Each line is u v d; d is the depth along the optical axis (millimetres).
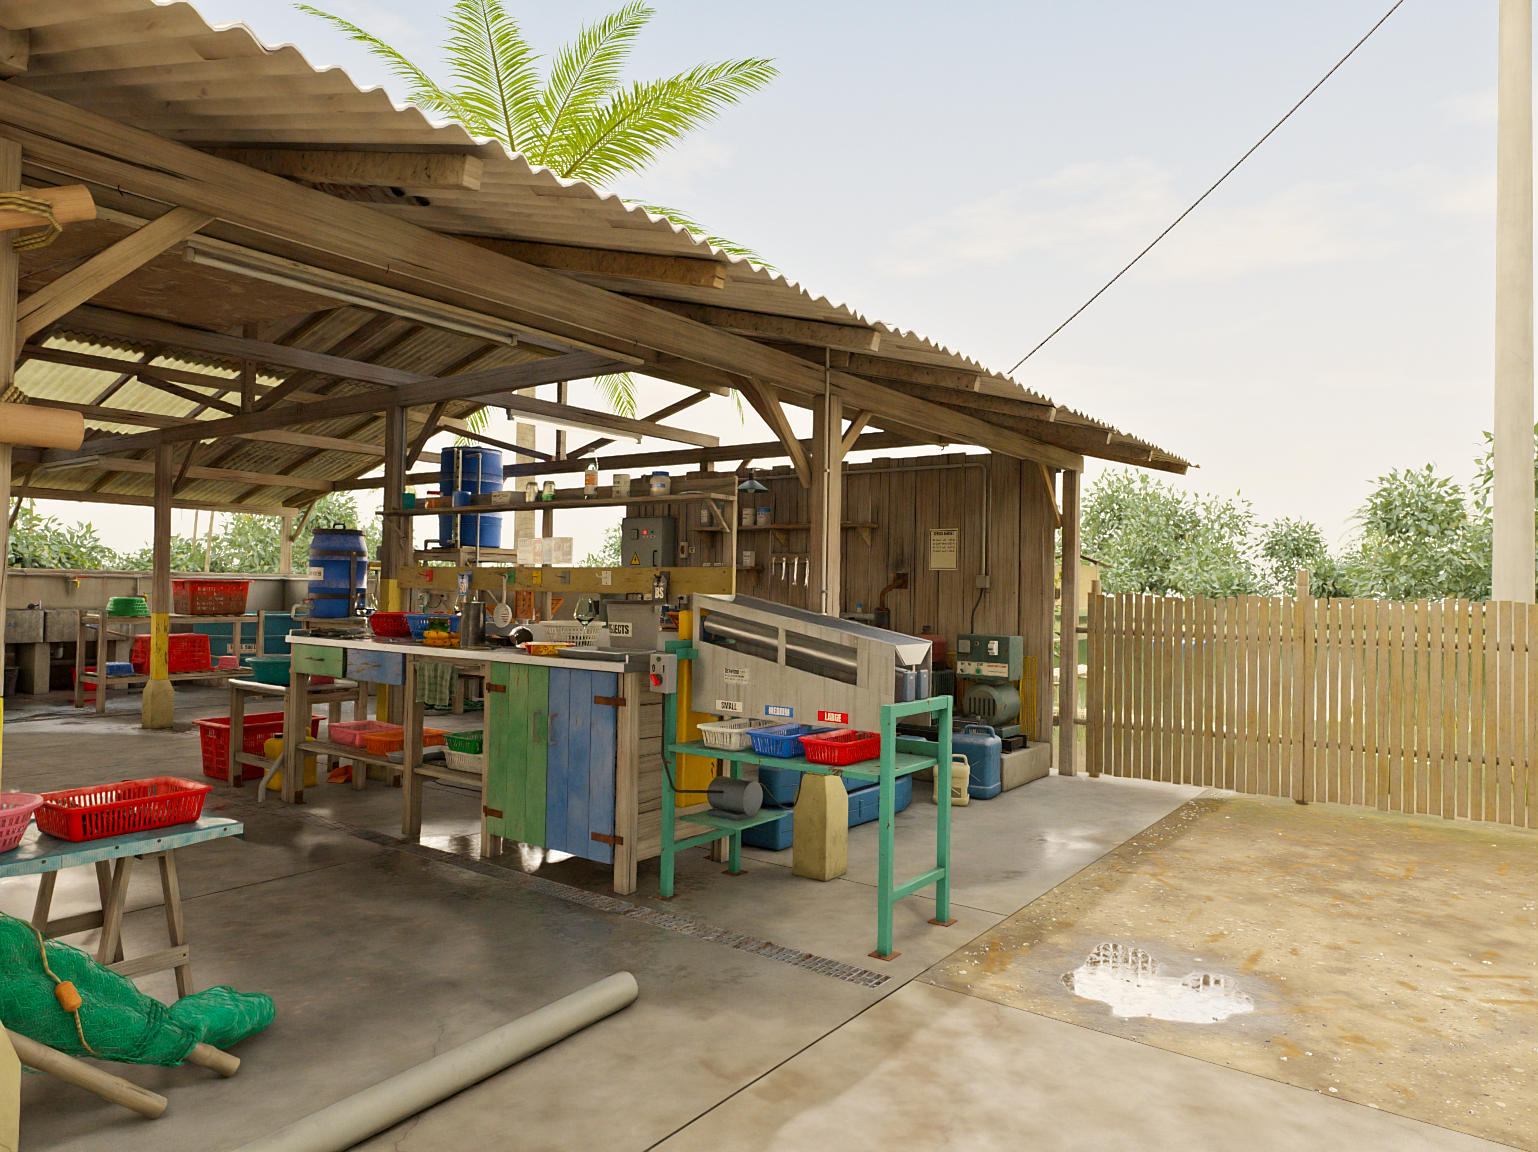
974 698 5902
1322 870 4147
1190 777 5761
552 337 4011
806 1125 2103
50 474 9852
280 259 3115
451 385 5447
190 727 7530
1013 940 3244
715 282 2425
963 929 3341
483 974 2882
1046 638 6270
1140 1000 2783
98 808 2433
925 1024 2603
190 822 2649
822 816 3865
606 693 3702
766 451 7678
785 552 7489
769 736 3366
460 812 4908
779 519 7530
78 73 2050
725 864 4073
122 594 10469
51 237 1685
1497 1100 2262
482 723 8031
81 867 3866
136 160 1942
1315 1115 2181
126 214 2767
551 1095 2207
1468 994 2868
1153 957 3115
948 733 3409
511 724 4018
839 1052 2437
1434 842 4662
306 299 4185
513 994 2746
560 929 3270
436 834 4471
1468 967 3079
